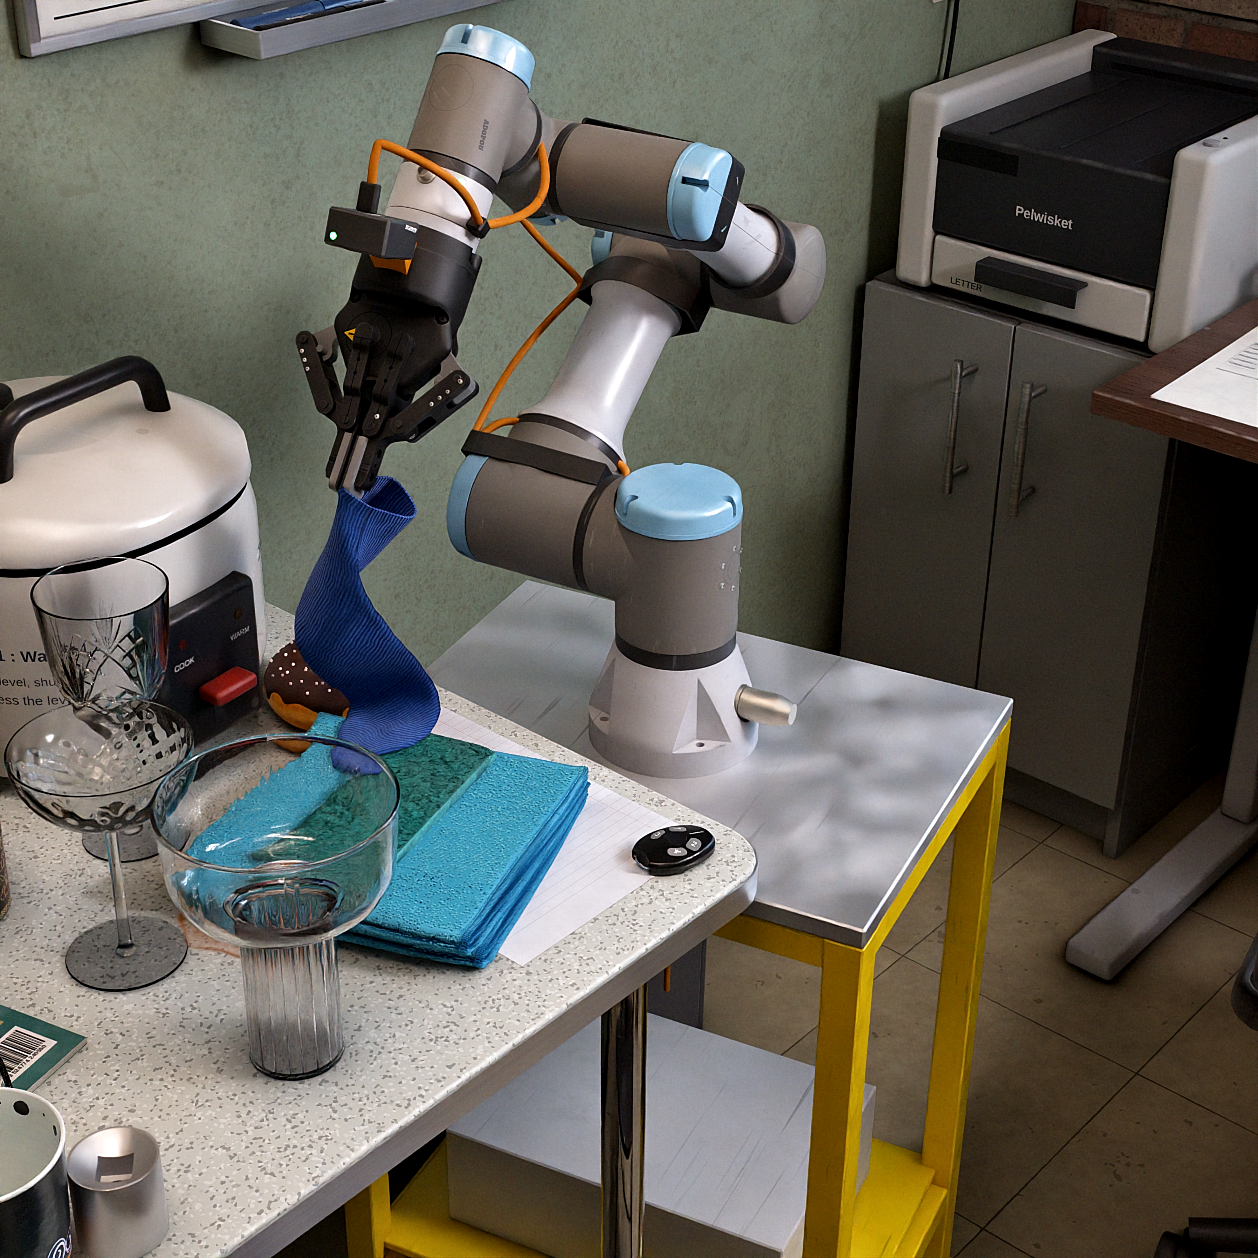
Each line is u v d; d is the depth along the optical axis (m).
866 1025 1.458
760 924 1.434
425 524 2.120
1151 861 2.654
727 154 1.396
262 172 1.810
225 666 1.443
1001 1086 2.291
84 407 1.457
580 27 2.051
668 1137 1.758
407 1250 1.783
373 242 1.284
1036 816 2.737
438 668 1.683
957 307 2.485
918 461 2.601
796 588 2.706
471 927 1.266
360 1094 1.185
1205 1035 2.368
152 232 1.743
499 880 1.306
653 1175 1.720
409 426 1.348
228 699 1.422
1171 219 2.262
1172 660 2.580
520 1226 1.775
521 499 1.537
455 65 1.360
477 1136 1.756
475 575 2.207
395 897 1.292
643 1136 1.491
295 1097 1.182
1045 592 2.547
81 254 1.697
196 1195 1.116
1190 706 2.678
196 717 1.434
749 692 1.553
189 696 1.422
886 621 2.732
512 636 1.729
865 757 1.577
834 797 1.531
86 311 1.719
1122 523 2.438
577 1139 1.755
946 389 2.532
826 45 2.365
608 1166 1.498
